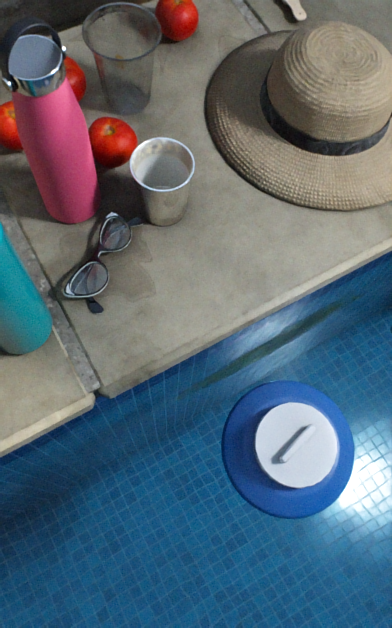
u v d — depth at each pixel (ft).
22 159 2.283
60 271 2.101
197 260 2.159
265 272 2.159
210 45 2.599
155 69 2.519
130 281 2.105
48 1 6.239
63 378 1.946
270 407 2.209
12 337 1.782
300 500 2.114
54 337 2.002
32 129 1.677
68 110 1.667
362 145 2.282
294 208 2.282
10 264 1.470
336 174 2.303
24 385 1.927
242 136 2.360
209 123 2.403
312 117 2.165
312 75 2.103
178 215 2.168
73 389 1.934
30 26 1.434
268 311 2.138
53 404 1.909
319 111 2.133
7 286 1.506
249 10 2.722
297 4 2.679
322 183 2.295
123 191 2.257
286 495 2.106
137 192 2.079
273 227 2.240
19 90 1.547
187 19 2.440
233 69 2.513
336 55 2.147
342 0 2.777
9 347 1.871
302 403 2.224
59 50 1.547
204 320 2.064
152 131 2.384
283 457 2.035
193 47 2.586
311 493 2.115
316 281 2.178
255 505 2.143
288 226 2.247
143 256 2.149
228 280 2.135
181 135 2.386
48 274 2.092
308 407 2.149
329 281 2.244
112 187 2.261
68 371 1.957
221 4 2.707
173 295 2.095
